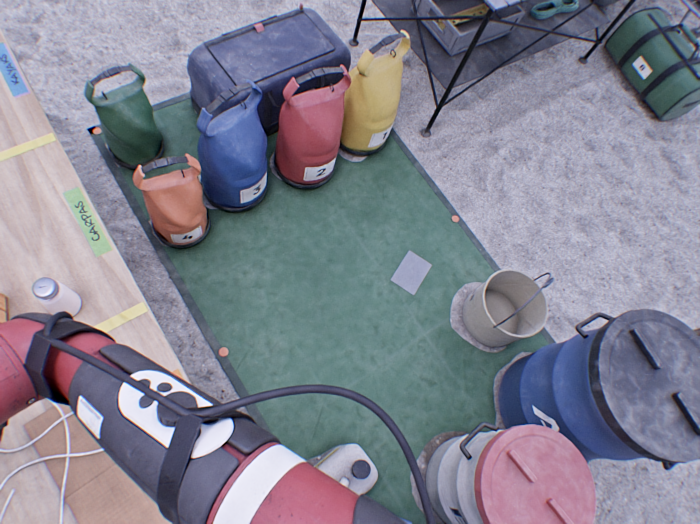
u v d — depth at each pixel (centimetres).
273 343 165.1
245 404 35.4
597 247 209.6
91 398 38.7
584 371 127.4
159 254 168.8
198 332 161.6
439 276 187.8
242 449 34.5
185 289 166.0
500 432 124.8
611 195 223.1
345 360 167.9
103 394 38.3
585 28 226.3
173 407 35.0
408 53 231.8
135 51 200.4
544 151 225.0
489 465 118.4
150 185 143.1
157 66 199.7
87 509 76.3
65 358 41.7
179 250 170.9
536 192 214.4
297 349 165.9
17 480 76.2
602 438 126.1
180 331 160.5
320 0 233.9
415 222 195.2
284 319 169.1
